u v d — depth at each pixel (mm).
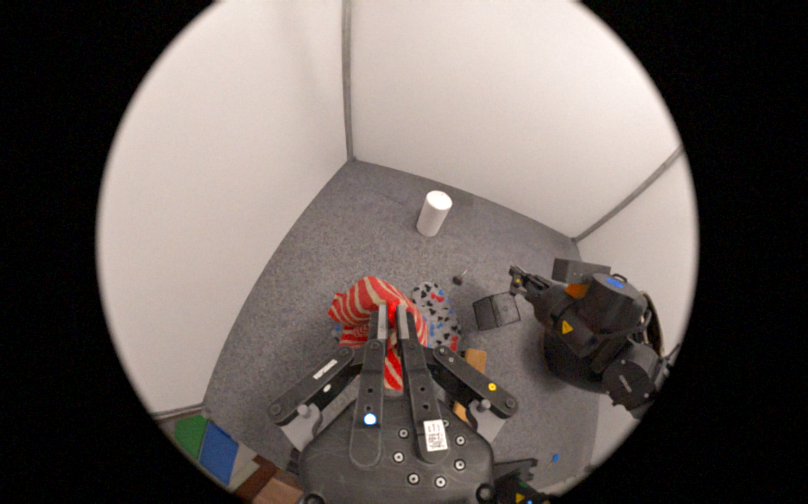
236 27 88
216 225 224
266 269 388
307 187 484
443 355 87
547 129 356
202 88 107
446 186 658
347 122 529
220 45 89
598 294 116
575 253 577
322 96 365
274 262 403
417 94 415
